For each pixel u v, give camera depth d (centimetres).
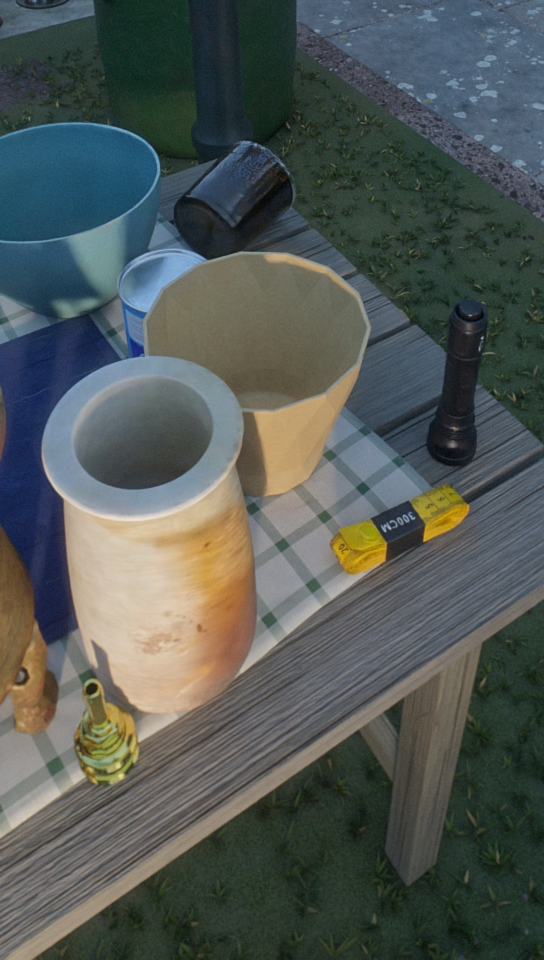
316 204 213.0
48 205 86.1
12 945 44.6
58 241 69.3
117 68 220.0
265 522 63.3
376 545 59.1
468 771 114.1
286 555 61.2
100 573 45.1
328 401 57.0
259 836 109.9
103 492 42.0
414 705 85.4
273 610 58.0
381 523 60.6
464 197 214.3
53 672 55.2
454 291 187.9
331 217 208.5
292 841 109.5
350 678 54.7
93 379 47.5
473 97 251.7
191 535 44.0
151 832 48.4
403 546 60.7
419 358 75.7
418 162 226.5
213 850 108.9
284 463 61.4
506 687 122.8
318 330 67.6
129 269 73.0
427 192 216.1
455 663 77.7
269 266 67.6
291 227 90.2
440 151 230.3
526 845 108.7
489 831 109.0
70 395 46.7
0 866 47.3
